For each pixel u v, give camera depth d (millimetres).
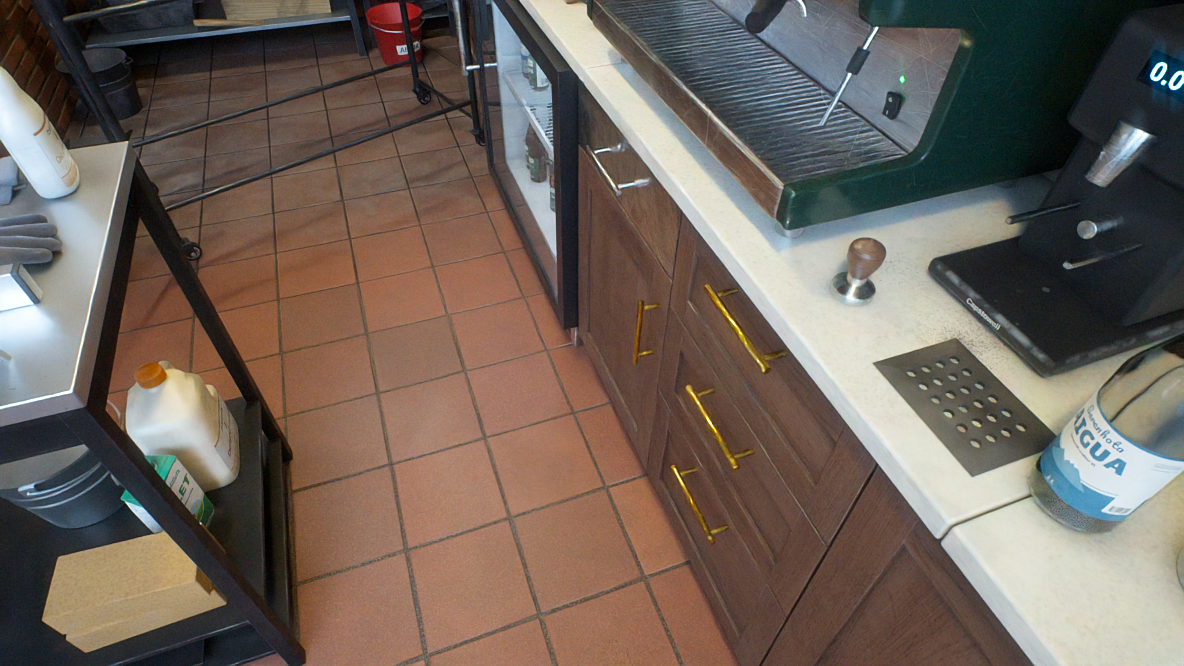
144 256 2288
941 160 837
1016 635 575
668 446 1422
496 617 1457
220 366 1949
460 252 2333
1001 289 806
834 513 839
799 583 977
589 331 1829
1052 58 781
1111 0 750
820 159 846
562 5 1504
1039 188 1016
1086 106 696
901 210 970
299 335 2040
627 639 1430
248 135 2860
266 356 1981
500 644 1418
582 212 1587
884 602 796
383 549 1563
